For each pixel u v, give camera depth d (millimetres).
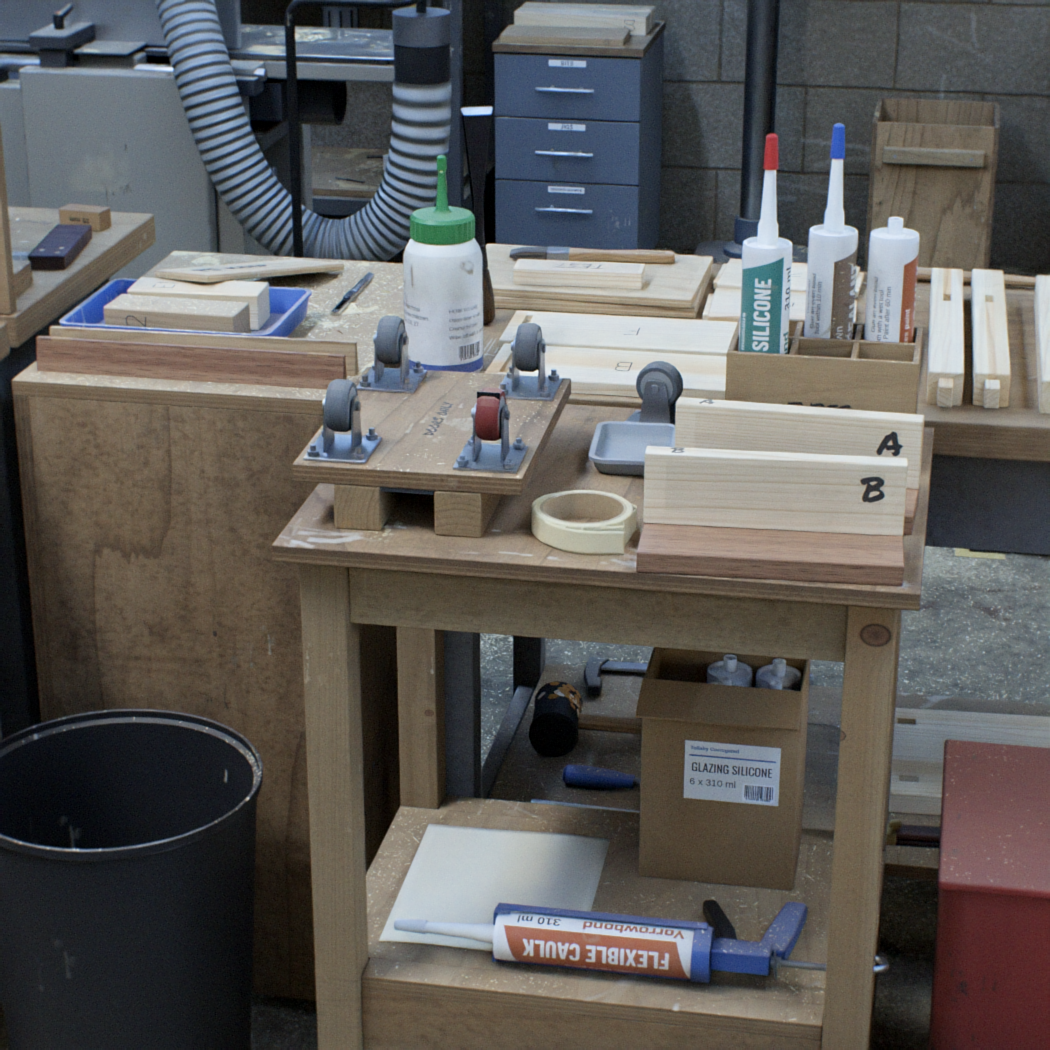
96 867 2349
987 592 4049
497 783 2932
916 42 5846
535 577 2111
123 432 2590
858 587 2061
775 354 2314
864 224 6044
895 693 2512
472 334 2581
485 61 5952
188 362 2587
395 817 2650
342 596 2177
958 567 4152
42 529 2655
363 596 2184
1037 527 2562
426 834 2614
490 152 6040
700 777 2470
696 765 2466
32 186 4139
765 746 2443
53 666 2721
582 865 2549
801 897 2491
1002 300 2766
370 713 2730
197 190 4086
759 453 2120
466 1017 2341
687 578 2084
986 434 2472
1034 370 2639
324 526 2189
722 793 2473
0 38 4203
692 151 6054
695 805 2485
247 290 2756
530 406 2322
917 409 2511
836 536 2119
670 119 6033
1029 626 3916
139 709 2629
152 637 2682
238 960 2511
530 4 5783
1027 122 5871
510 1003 2325
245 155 3952
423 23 3824
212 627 2663
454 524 2162
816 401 2322
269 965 2825
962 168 5525
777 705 2398
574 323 2750
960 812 2403
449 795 2699
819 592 2066
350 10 5741
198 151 4058
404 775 2661
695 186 6087
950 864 2304
